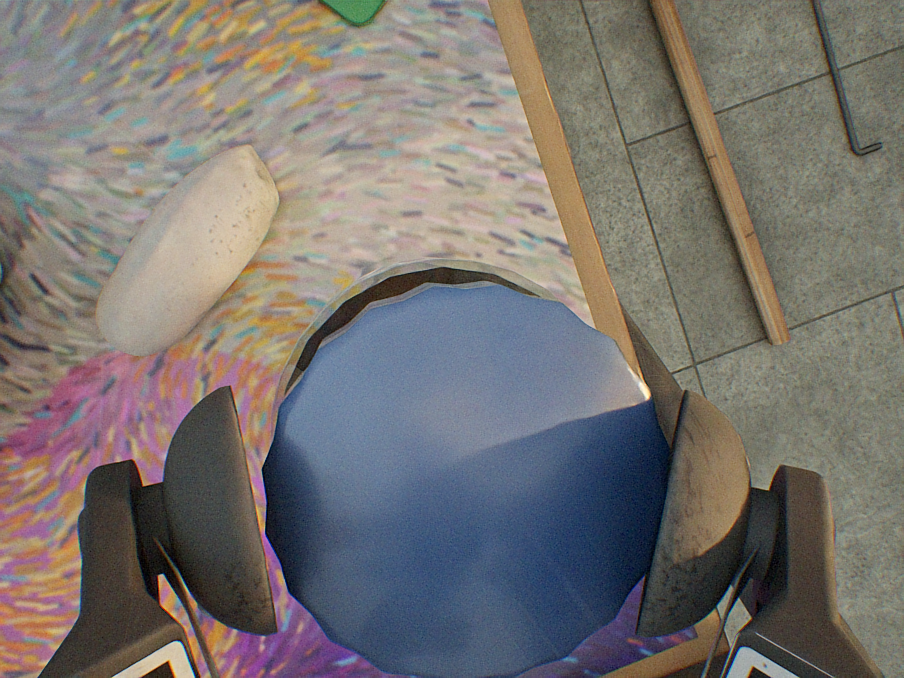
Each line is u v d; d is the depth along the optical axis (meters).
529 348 0.120
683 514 0.108
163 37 0.269
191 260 0.249
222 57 0.272
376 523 0.120
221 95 0.273
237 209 0.250
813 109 0.986
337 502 0.119
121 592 0.098
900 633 1.080
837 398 1.032
